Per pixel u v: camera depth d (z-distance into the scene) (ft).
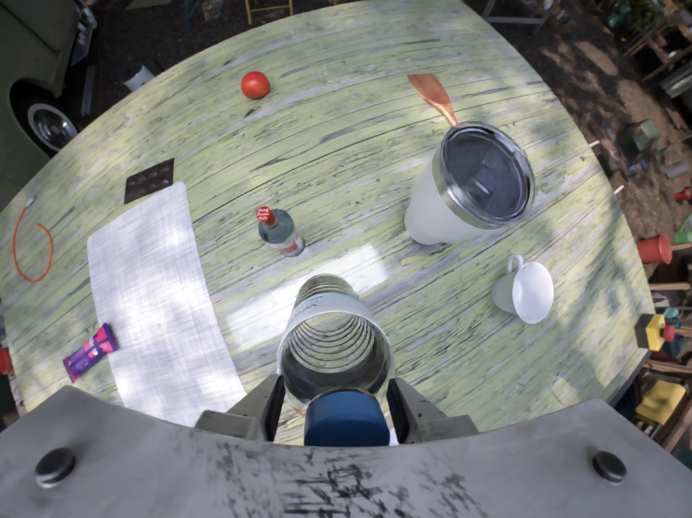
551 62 5.155
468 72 1.393
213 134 1.272
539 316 0.923
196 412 1.053
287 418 1.072
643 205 4.520
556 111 1.389
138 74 2.297
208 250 1.177
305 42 1.396
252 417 0.179
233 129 1.276
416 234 1.064
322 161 1.252
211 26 4.984
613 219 1.272
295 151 1.258
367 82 1.340
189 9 5.193
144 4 5.352
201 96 1.317
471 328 1.149
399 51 1.398
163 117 1.295
